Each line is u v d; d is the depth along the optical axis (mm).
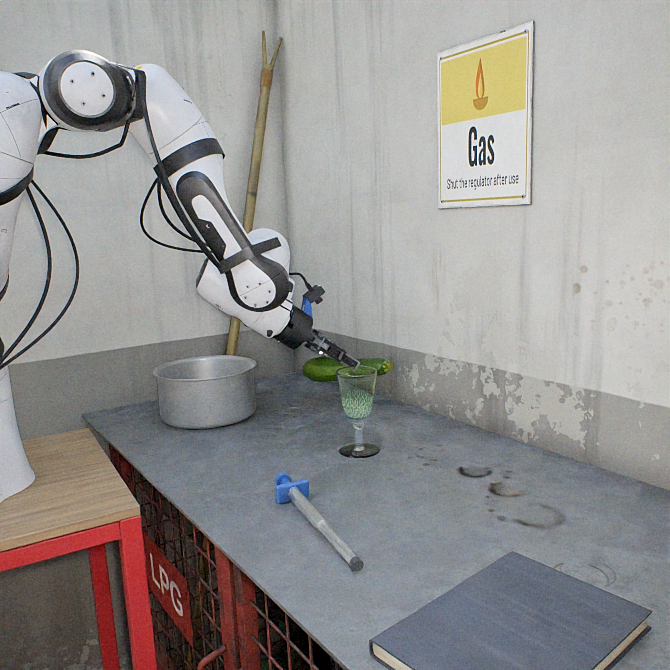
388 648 535
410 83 1145
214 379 1154
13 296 1247
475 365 1111
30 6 1197
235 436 1130
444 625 562
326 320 1485
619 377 886
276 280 1040
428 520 792
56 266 1284
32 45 1208
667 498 825
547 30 902
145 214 1372
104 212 1323
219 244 1015
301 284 1555
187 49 1375
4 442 956
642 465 876
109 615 1315
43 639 1371
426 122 1126
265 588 661
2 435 955
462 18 1026
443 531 763
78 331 1326
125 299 1372
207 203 989
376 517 806
